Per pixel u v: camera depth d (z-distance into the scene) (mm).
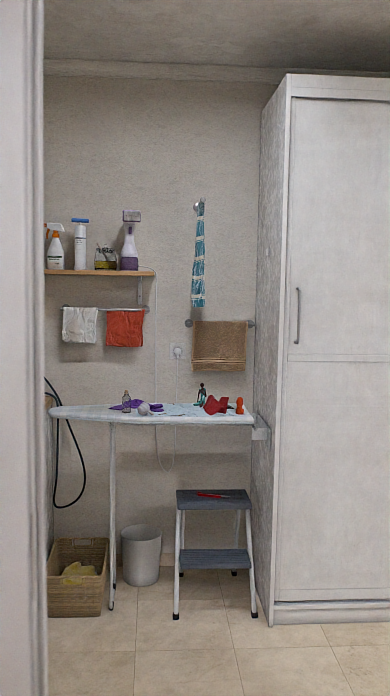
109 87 2980
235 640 2591
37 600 1194
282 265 2526
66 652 2484
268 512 2732
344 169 2519
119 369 3131
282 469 2635
